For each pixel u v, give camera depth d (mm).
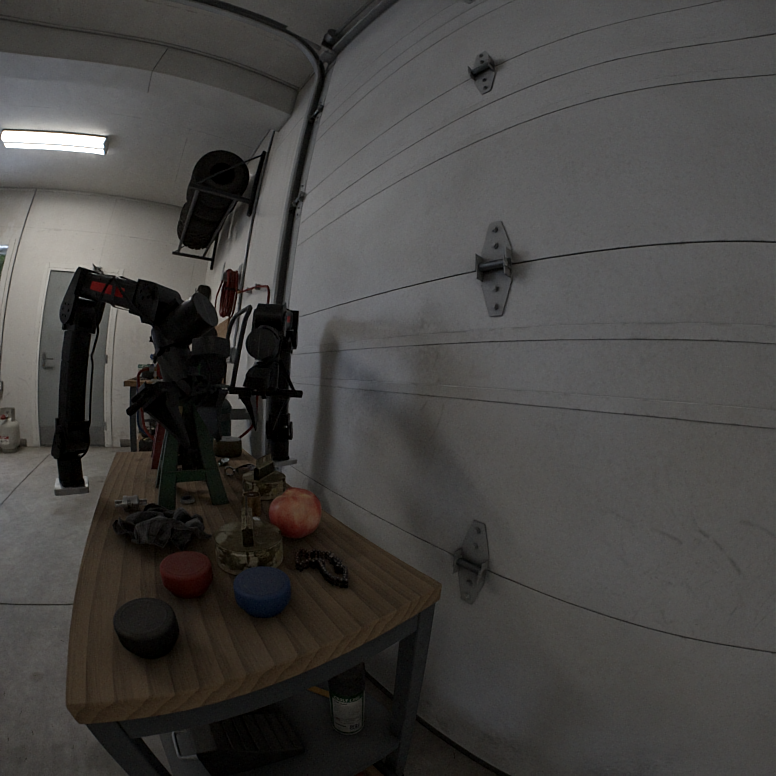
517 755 367
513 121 450
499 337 498
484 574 489
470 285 542
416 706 393
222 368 1369
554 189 412
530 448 455
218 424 452
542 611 411
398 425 675
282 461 906
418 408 633
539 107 407
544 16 340
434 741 519
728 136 183
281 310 644
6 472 1321
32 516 1028
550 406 432
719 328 253
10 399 1848
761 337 209
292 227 1210
